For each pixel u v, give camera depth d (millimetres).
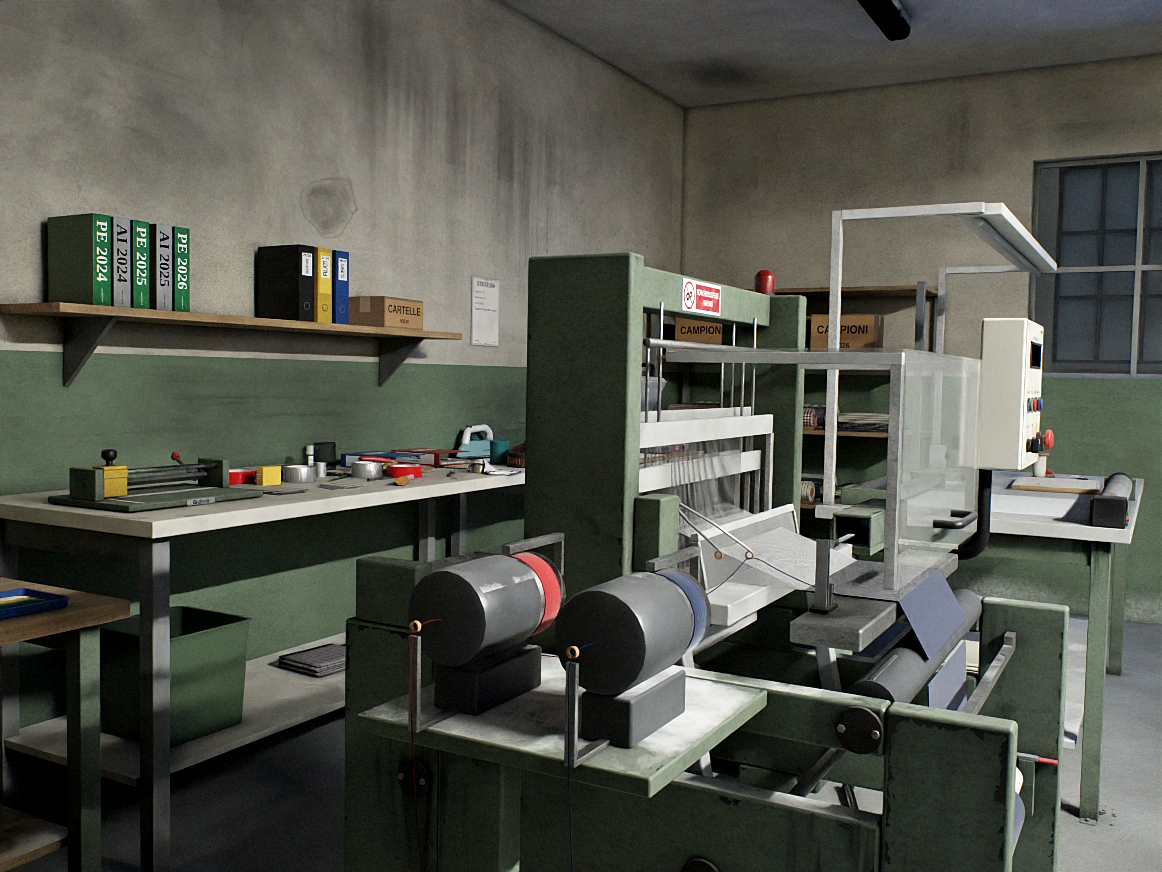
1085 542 3050
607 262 1378
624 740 1075
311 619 4003
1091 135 5686
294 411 3878
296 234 3848
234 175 3583
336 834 2873
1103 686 3033
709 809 1337
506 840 1116
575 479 1414
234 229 3593
